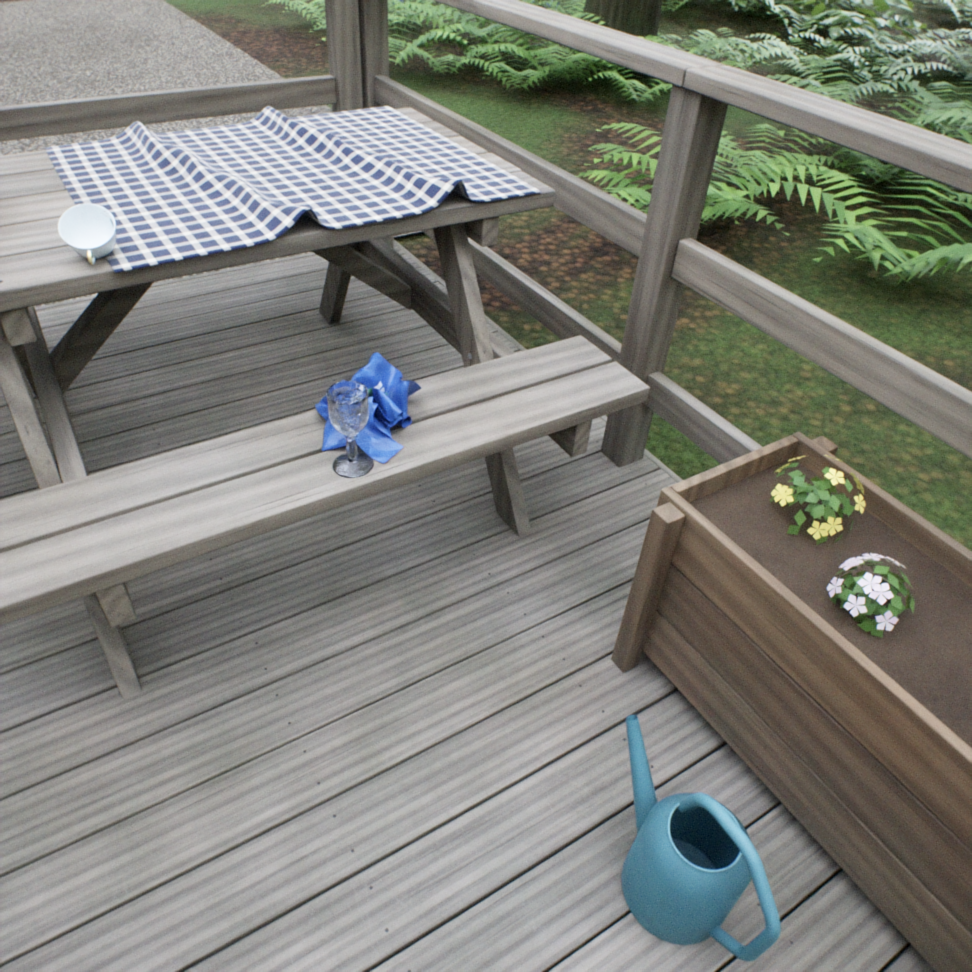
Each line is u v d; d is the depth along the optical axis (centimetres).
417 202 155.9
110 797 133.5
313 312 270.5
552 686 156.7
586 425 159.9
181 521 124.4
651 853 114.0
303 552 181.6
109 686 150.7
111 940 116.2
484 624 168.0
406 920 121.2
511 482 186.2
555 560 185.4
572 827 134.4
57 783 134.8
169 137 181.3
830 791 122.8
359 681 155.0
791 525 133.9
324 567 178.2
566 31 172.7
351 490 133.4
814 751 122.9
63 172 160.6
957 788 100.7
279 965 115.2
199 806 133.3
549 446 218.4
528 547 187.0
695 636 141.1
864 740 112.7
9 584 112.2
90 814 131.0
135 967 113.6
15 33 597.4
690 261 168.4
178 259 131.3
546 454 215.5
